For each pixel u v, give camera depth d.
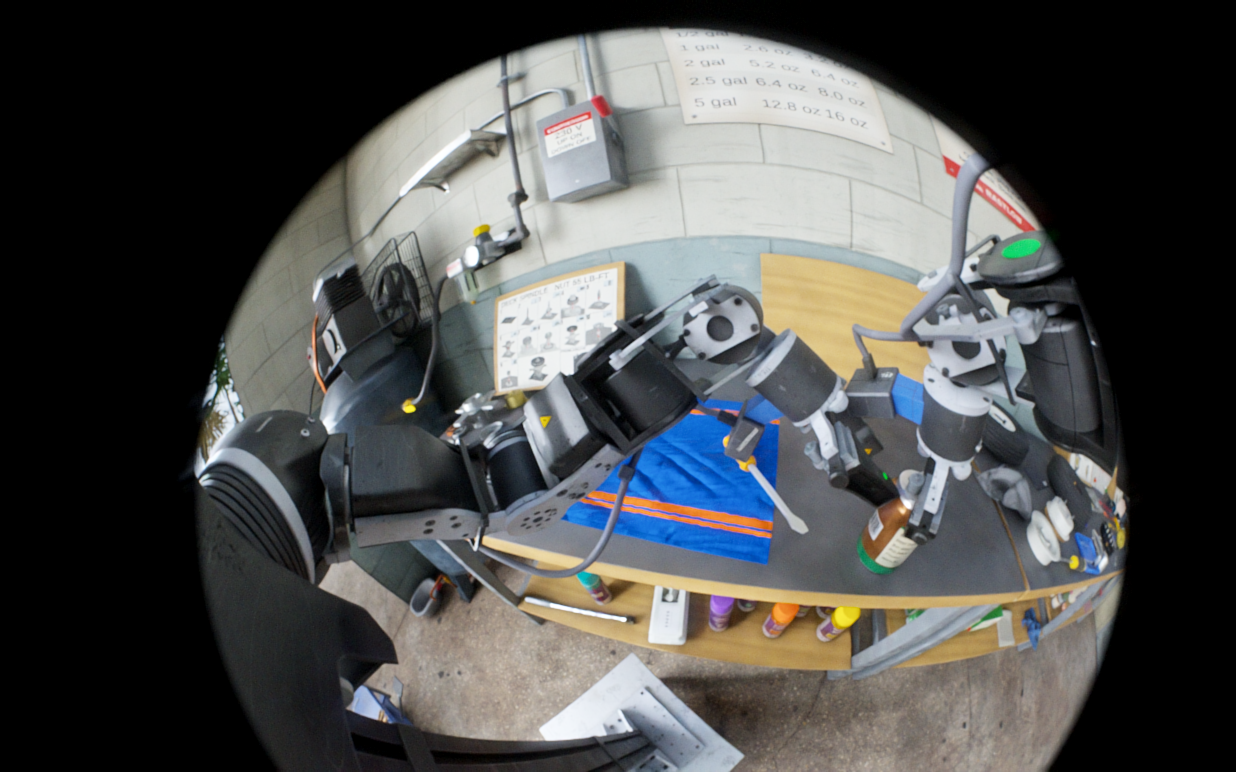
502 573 1.389
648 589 1.012
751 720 0.828
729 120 0.212
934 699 0.643
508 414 0.679
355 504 0.095
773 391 0.189
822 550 0.317
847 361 0.513
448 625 1.188
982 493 0.316
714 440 0.481
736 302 0.152
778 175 0.313
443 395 1.061
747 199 0.387
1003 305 0.234
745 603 0.865
